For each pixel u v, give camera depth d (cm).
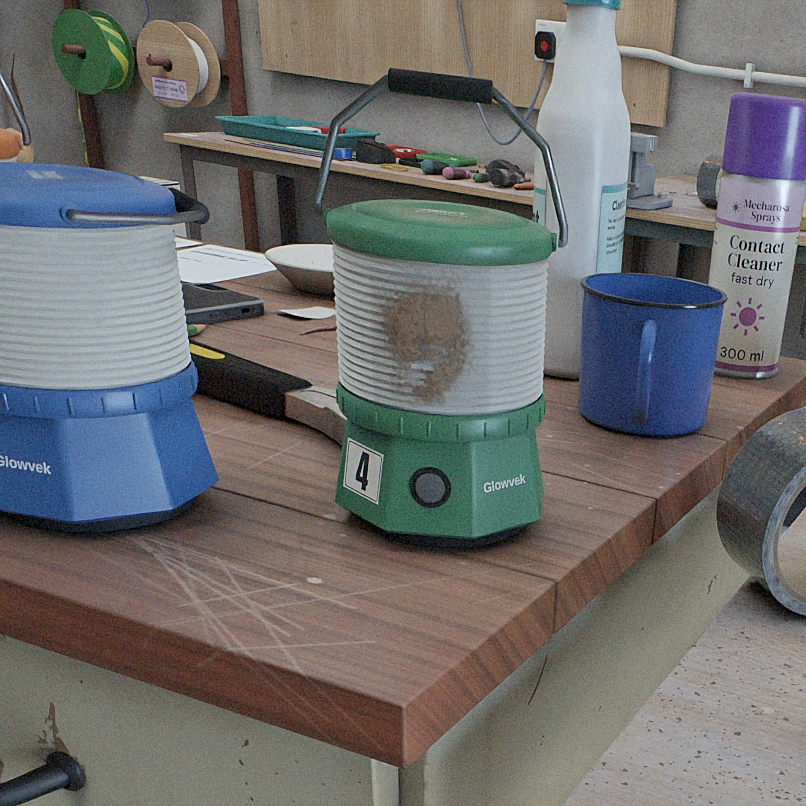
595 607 57.6
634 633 65.4
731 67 259.4
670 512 58.8
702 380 64.0
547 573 46.7
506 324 43.7
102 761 48.7
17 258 39.4
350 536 48.0
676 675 48.2
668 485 57.8
